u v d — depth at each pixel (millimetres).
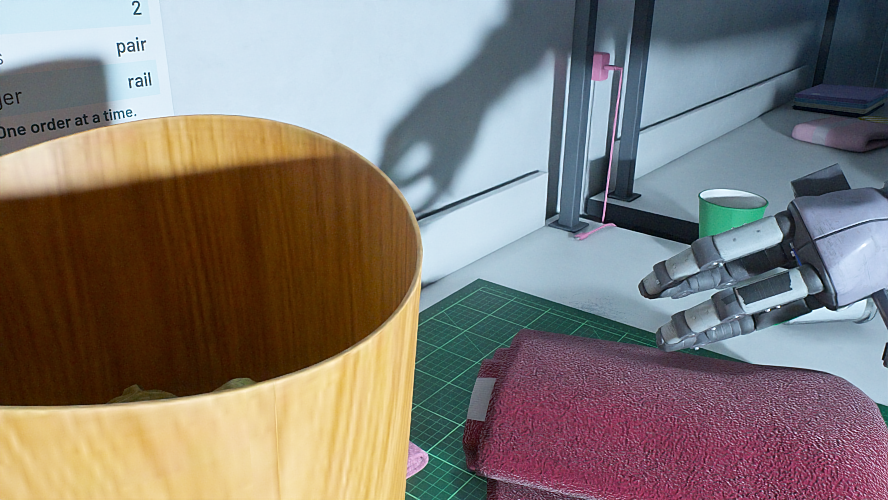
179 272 418
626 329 840
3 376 380
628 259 1042
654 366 636
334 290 395
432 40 878
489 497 561
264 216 404
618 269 1008
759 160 1559
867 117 1936
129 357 424
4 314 375
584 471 548
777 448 544
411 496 577
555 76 1128
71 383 409
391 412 266
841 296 446
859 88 2146
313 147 378
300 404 214
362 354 232
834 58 2681
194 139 395
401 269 334
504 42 998
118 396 407
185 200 405
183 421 190
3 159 361
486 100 998
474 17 931
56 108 550
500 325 845
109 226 398
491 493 566
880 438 549
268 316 424
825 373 630
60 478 182
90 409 177
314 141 377
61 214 384
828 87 2173
